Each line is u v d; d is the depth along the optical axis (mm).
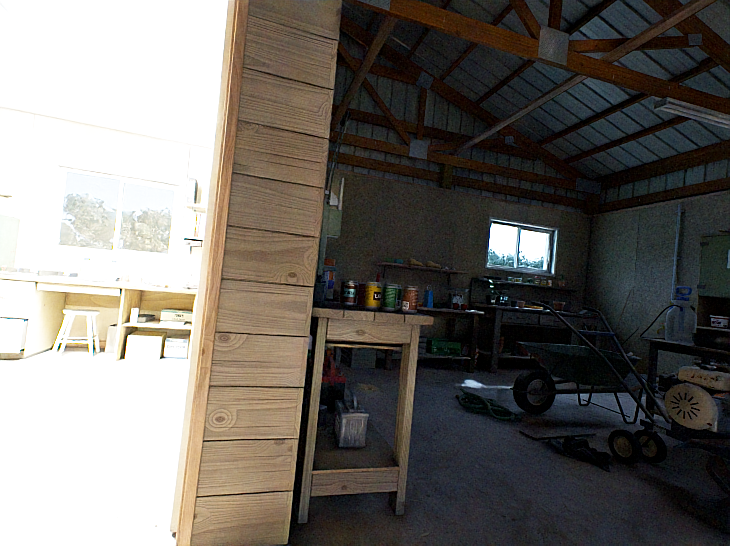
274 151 1346
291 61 1364
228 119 1298
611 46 3150
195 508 1274
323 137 1397
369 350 4483
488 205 5632
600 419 3332
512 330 5749
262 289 1334
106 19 2375
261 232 1333
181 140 4394
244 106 1318
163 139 4404
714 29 3547
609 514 1797
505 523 1631
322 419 1972
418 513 1635
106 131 4246
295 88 1367
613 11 3731
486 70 5060
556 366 3291
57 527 1361
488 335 5631
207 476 1284
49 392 2694
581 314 5305
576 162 6095
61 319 4073
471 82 5359
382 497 1730
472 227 5556
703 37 3438
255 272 1327
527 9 2919
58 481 1636
